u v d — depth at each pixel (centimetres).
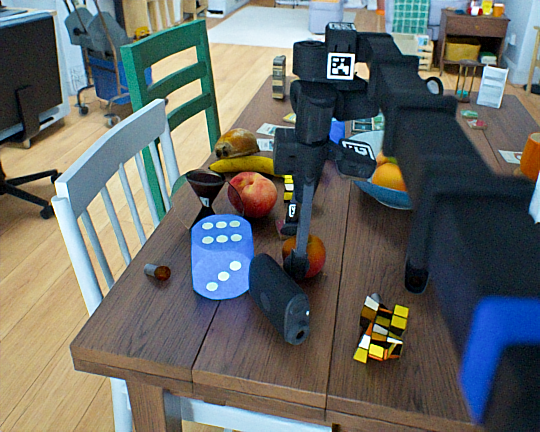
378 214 88.3
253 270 63.6
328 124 54.3
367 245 79.7
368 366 58.0
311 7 532.2
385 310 59.0
